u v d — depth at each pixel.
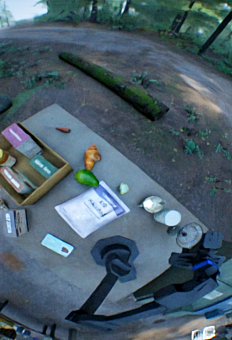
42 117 0.672
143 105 1.752
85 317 0.134
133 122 1.862
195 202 1.678
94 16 3.819
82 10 4.175
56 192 0.586
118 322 0.125
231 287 0.388
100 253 0.522
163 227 0.611
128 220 0.599
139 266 0.540
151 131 1.859
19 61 2.067
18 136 0.452
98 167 0.644
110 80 1.803
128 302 1.148
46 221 0.544
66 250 0.511
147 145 1.791
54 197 0.579
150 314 0.128
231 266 0.411
